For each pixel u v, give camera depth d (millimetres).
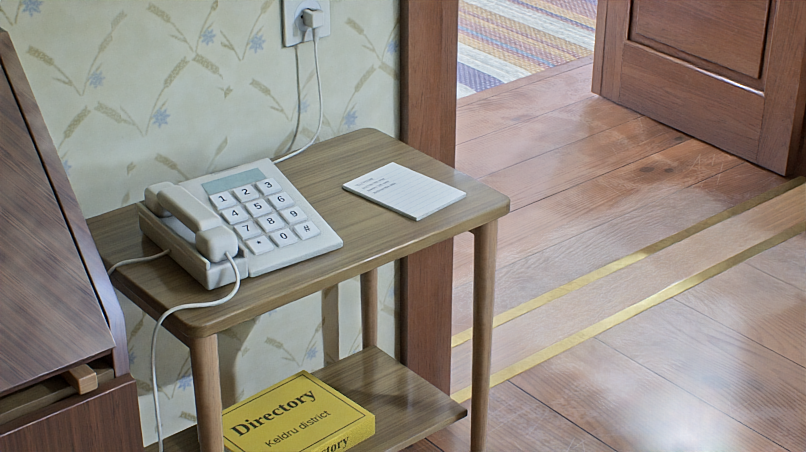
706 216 3335
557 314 2934
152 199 1793
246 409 2065
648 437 2550
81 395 1457
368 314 2267
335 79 2117
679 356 2791
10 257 1416
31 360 1400
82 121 1852
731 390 2685
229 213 1801
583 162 3605
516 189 3463
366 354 2260
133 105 1895
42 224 1442
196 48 1928
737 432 2565
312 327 2291
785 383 2707
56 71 1798
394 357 2457
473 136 3750
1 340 1389
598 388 2690
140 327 2052
